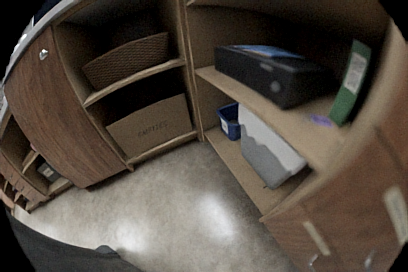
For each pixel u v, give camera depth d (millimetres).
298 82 204
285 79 200
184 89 639
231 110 675
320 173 158
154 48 385
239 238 437
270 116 237
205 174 658
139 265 337
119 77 390
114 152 519
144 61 404
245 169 551
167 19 412
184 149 776
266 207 430
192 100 585
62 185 475
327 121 220
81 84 307
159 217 510
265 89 260
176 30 384
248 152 516
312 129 208
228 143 656
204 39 390
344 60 333
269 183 457
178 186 618
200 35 373
